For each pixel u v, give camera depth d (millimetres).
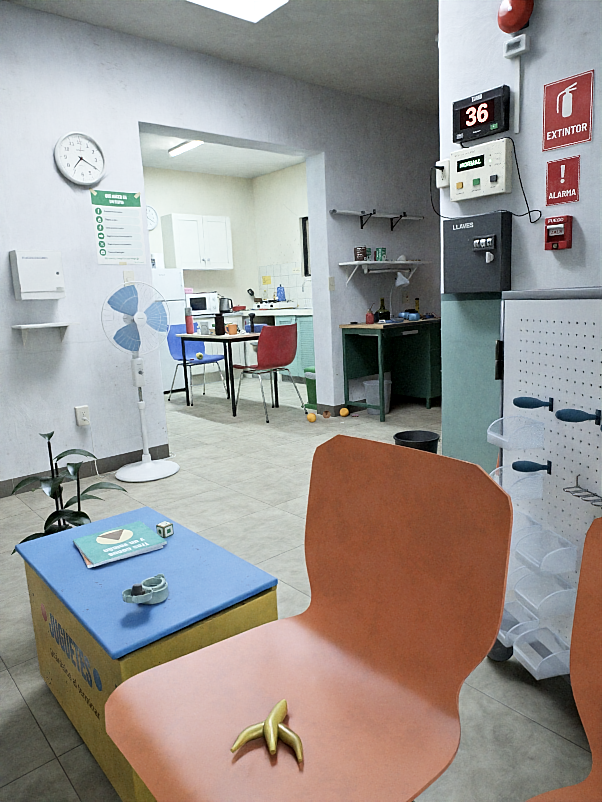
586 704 714
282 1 3222
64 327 3325
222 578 1315
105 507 3040
